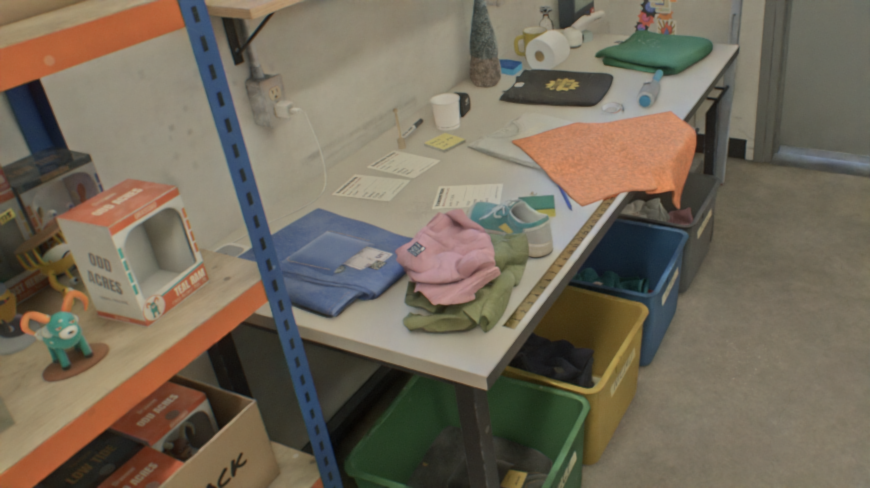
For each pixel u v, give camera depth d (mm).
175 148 1485
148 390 995
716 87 2478
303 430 1971
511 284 1356
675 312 2562
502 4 2462
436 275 1304
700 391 2233
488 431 1371
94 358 993
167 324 1058
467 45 2399
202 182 1556
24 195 1100
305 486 1336
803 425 2103
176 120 1477
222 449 1226
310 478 1351
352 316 1365
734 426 2110
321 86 1828
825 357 2338
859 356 2336
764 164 3479
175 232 1104
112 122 1358
